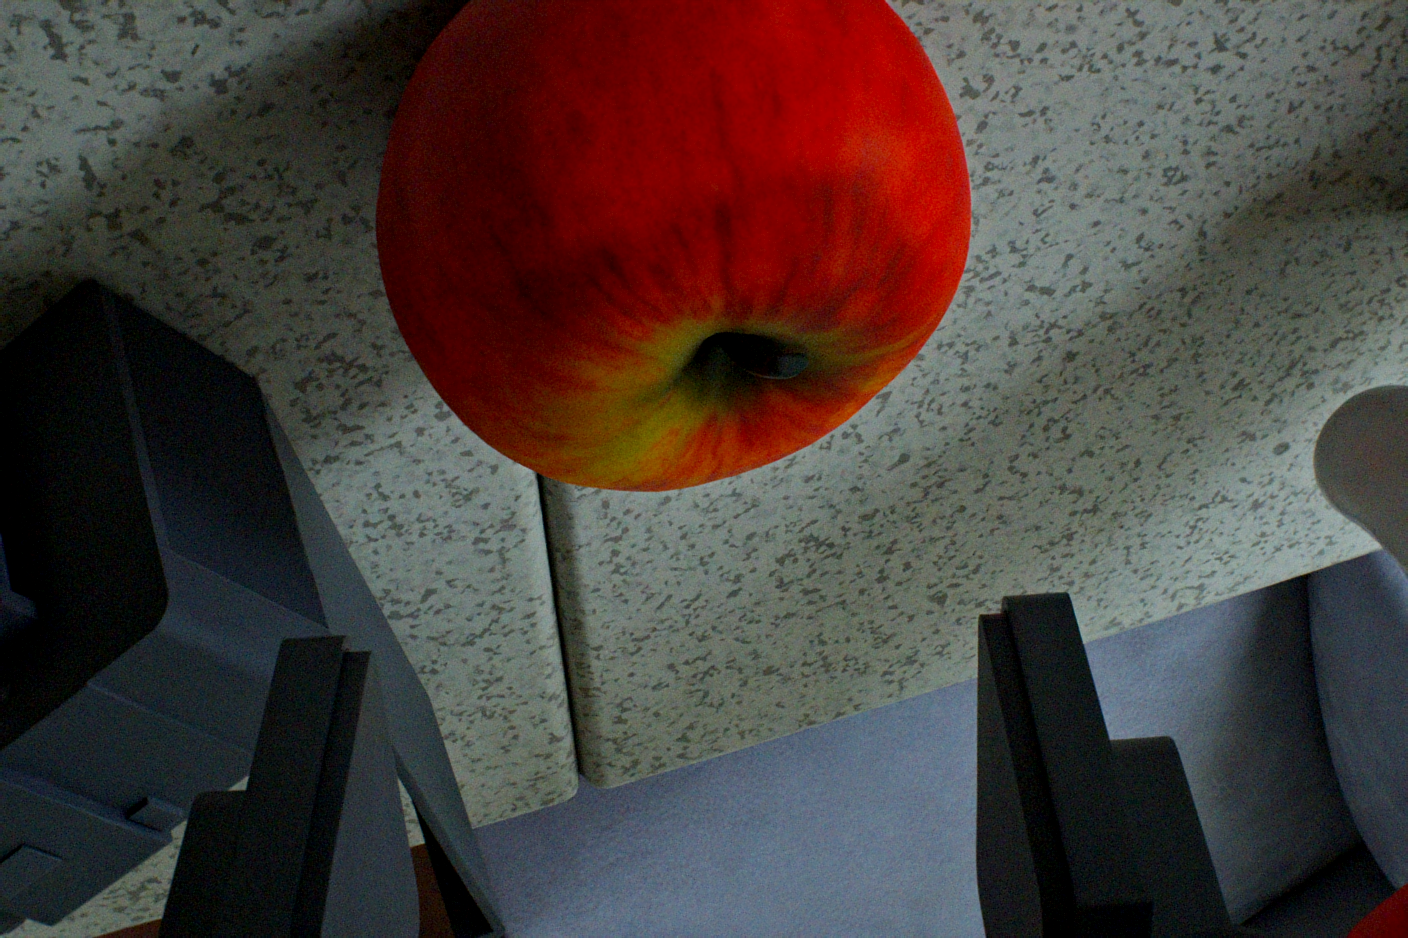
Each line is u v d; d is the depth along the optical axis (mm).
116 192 298
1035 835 155
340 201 313
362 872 168
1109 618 469
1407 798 1361
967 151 347
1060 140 352
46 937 431
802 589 423
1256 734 1508
